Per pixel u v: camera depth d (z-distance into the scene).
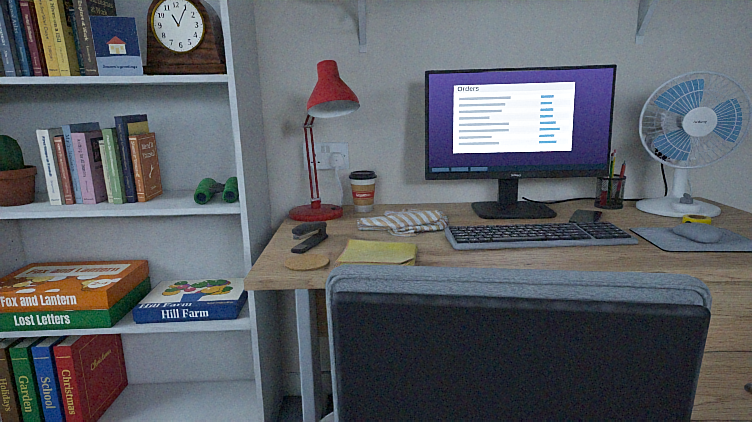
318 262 1.072
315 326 1.526
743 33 1.530
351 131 1.593
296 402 1.781
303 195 1.644
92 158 1.413
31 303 1.411
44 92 1.531
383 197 1.647
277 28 1.516
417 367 0.569
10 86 1.526
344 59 1.539
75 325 1.427
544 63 1.546
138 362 1.756
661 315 0.508
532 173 1.441
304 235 1.169
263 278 1.003
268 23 1.513
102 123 1.554
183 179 1.598
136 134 1.443
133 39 1.294
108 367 1.647
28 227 1.634
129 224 1.633
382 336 0.561
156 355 1.750
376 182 1.634
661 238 1.194
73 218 1.627
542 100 1.404
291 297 1.733
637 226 1.313
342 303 0.554
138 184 1.427
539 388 0.556
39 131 1.370
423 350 0.560
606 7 1.508
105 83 1.286
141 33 1.490
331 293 0.587
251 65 1.440
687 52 1.541
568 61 1.545
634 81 1.561
